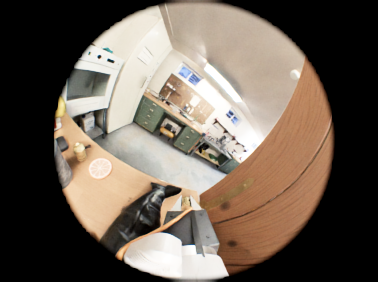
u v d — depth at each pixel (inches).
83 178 2.85
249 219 4.13
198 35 22.94
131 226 2.55
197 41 28.50
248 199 5.49
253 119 78.98
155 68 39.19
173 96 74.37
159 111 61.36
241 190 6.65
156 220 4.25
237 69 34.76
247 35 10.74
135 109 52.90
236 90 58.17
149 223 3.56
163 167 52.62
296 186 2.40
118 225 2.13
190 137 77.37
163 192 7.89
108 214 2.89
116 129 43.83
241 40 14.71
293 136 3.92
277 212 2.63
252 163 7.15
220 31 15.15
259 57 17.01
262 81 28.13
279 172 4.21
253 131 107.03
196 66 60.80
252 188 5.79
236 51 22.45
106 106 22.86
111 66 12.72
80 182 2.36
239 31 10.85
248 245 2.30
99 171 4.73
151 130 69.51
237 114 94.00
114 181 5.64
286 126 4.79
